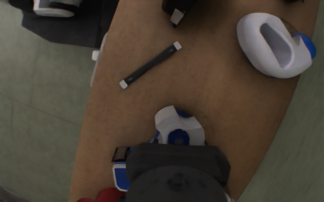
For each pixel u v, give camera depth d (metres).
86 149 0.305
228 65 0.279
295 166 0.246
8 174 1.210
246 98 0.294
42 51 0.996
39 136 1.134
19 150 1.157
